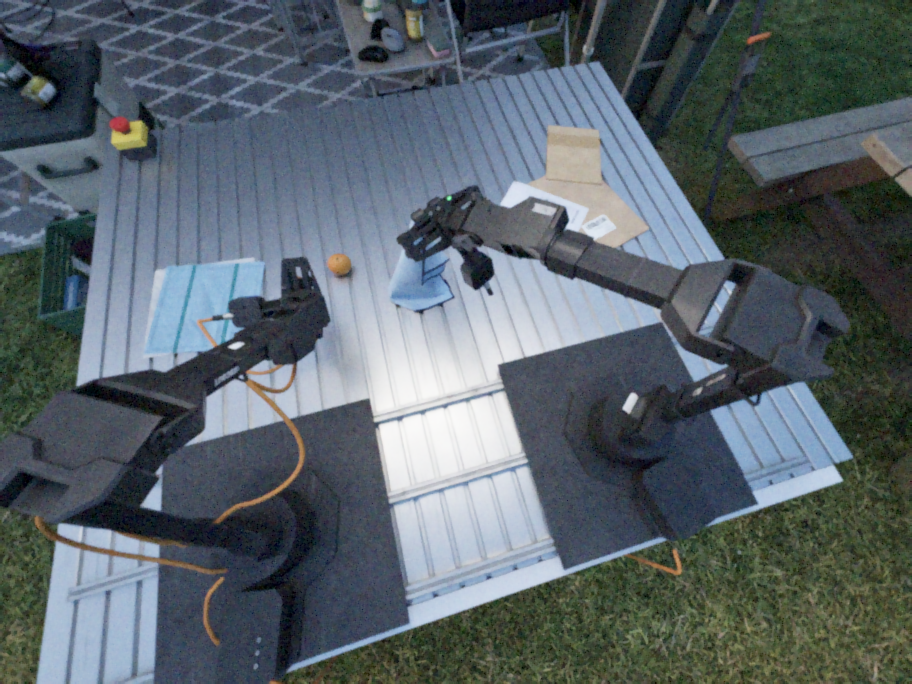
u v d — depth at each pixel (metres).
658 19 1.574
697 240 0.942
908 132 1.113
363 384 0.774
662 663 1.203
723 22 1.539
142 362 0.781
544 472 0.692
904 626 1.258
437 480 0.687
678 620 1.248
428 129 1.069
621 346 0.794
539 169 1.021
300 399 0.771
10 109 1.472
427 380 0.781
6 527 1.285
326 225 0.929
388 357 0.812
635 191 0.999
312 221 0.933
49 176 1.523
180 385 0.344
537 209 0.430
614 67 1.874
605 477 0.683
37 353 1.542
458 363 0.810
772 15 2.611
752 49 1.119
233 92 2.179
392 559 0.632
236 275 0.864
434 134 1.062
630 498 0.678
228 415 0.743
